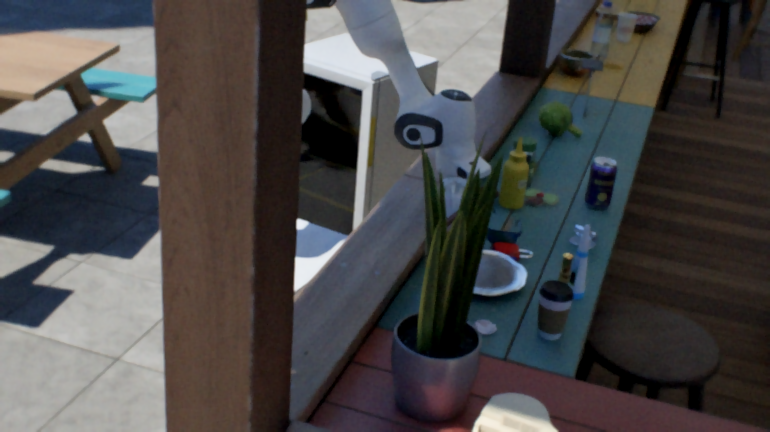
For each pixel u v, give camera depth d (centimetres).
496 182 147.3
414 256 200.2
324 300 180.8
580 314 192.9
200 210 120.2
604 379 338.2
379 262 195.8
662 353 221.2
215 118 114.0
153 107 549.9
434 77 383.2
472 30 759.8
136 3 756.7
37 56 377.5
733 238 450.3
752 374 348.1
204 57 111.2
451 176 211.2
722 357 356.9
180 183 119.6
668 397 331.3
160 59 113.4
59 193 440.1
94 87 438.3
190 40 110.9
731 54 752.1
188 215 121.2
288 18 114.4
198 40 110.5
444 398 154.5
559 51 351.0
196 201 119.8
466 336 160.3
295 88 121.1
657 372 213.6
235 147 114.6
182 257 124.2
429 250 148.4
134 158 482.3
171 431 137.8
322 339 168.8
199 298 126.0
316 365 161.6
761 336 372.4
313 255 225.8
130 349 333.3
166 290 127.4
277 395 139.7
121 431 294.0
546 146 276.4
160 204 122.1
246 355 127.1
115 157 463.0
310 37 705.8
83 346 332.7
